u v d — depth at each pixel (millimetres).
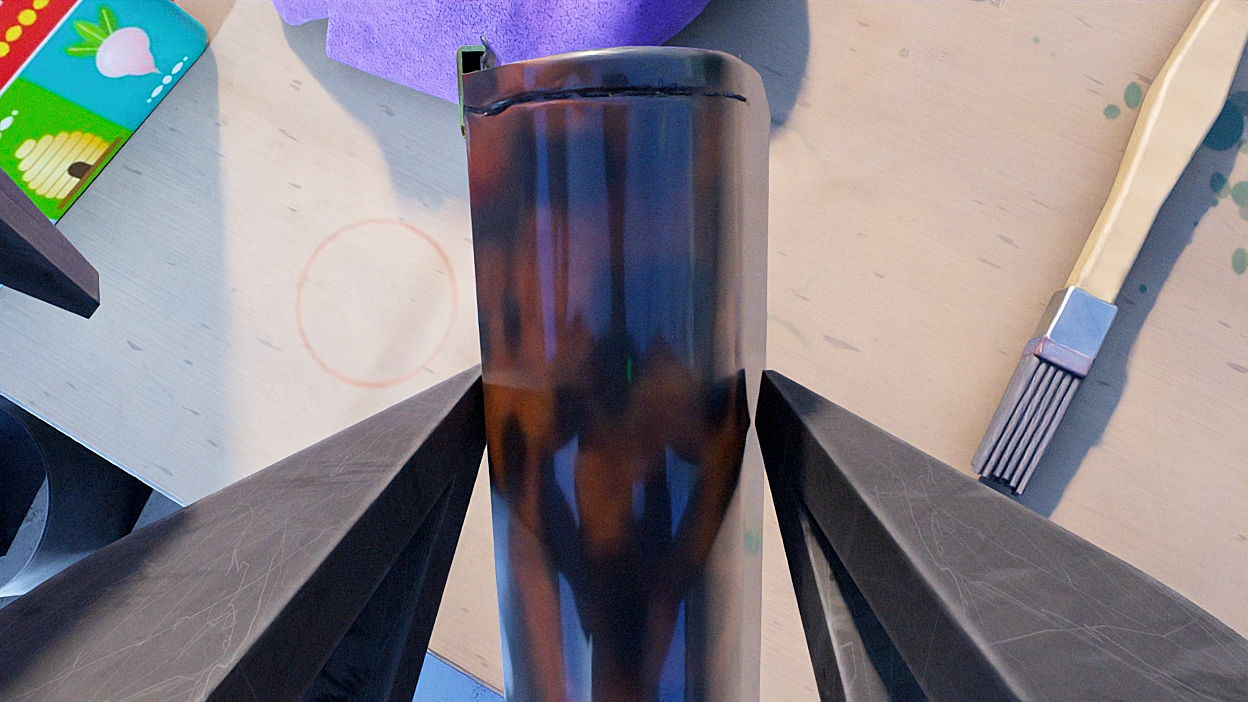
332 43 339
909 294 320
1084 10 320
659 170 83
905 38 328
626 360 87
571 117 81
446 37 316
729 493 100
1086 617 58
